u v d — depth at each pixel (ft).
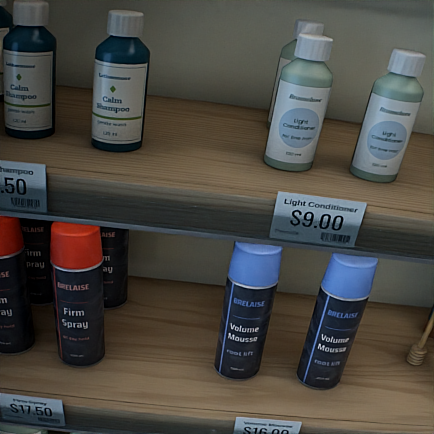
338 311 1.998
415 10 2.008
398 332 2.673
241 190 1.499
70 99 1.945
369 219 1.544
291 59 1.818
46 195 1.421
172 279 2.702
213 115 2.032
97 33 1.976
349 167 1.797
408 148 2.093
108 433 1.999
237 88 2.157
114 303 2.412
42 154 1.489
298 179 1.634
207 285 2.718
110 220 1.476
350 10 1.996
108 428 2.017
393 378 2.382
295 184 1.598
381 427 2.125
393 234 1.578
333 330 2.050
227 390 2.145
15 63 1.419
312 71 1.503
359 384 2.312
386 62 2.129
